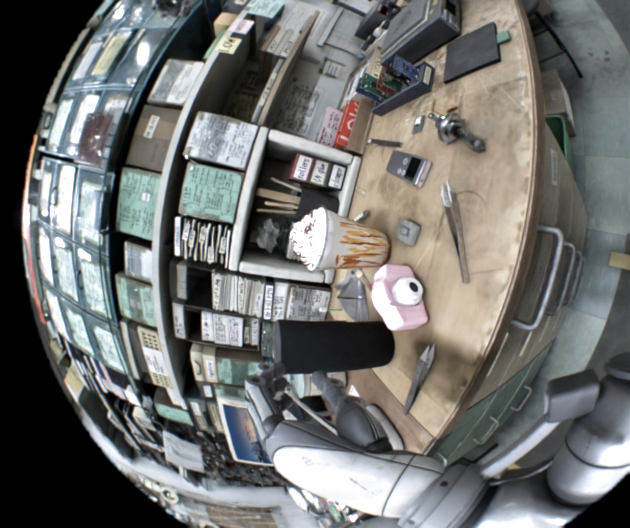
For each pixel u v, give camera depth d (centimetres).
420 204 30.7
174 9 9.2
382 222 38.4
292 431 8.3
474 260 21.5
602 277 47.8
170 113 28.6
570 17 45.3
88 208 17.9
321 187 54.1
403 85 36.2
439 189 28.0
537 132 16.9
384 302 23.9
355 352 25.4
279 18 52.2
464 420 25.8
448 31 27.0
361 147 51.0
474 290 20.6
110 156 18.6
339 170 50.9
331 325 27.0
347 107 51.4
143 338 27.3
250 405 11.9
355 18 66.3
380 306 24.3
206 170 34.4
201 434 34.5
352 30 67.1
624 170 42.1
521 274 17.7
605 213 50.0
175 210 37.2
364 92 40.7
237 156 37.2
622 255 41.5
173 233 37.9
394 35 34.9
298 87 62.9
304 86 63.7
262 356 46.5
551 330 42.4
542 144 17.7
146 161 27.6
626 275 38.6
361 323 29.8
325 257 27.5
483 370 17.8
